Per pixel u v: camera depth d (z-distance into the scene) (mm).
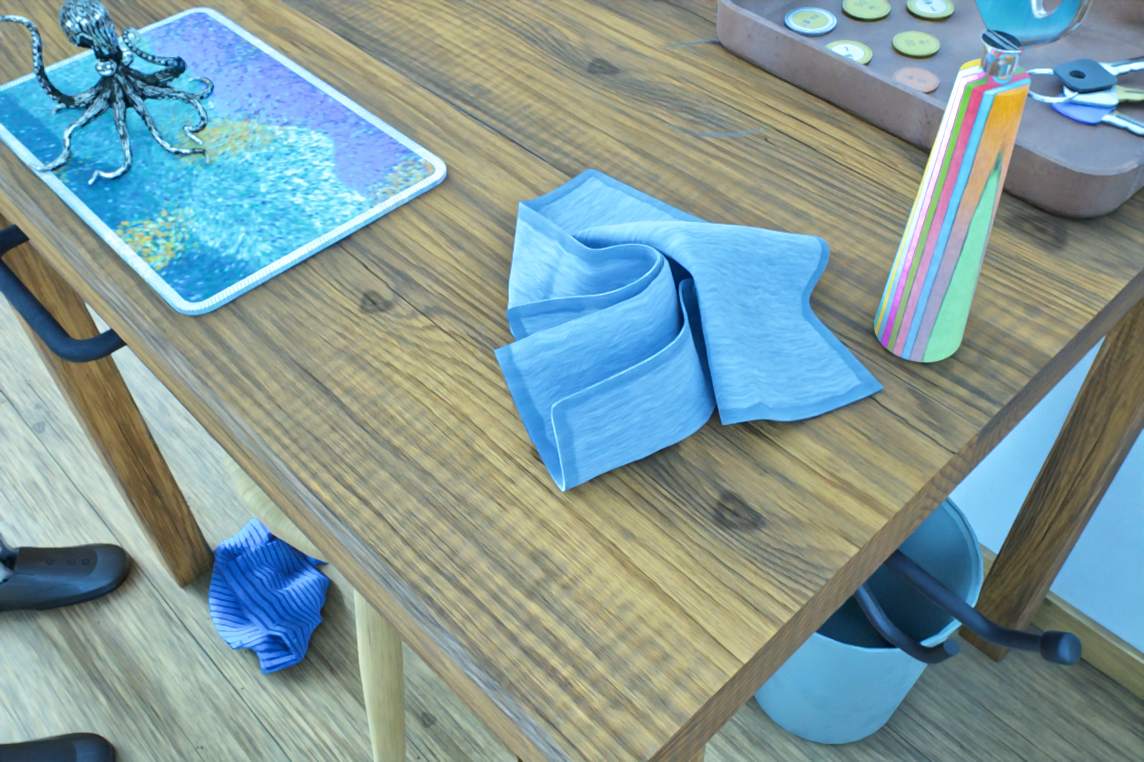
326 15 547
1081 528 945
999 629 397
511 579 311
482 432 350
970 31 509
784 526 321
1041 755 1035
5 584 1152
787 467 336
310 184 442
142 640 1151
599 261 342
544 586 309
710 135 462
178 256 412
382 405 360
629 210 425
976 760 1033
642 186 439
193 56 516
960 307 348
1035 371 361
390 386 366
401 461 343
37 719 1092
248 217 428
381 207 430
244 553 1179
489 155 458
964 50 497
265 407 361
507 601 306
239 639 1116
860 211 424
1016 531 974
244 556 1174
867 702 955
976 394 355
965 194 315
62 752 1037
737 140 460
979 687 1085
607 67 504
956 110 302
